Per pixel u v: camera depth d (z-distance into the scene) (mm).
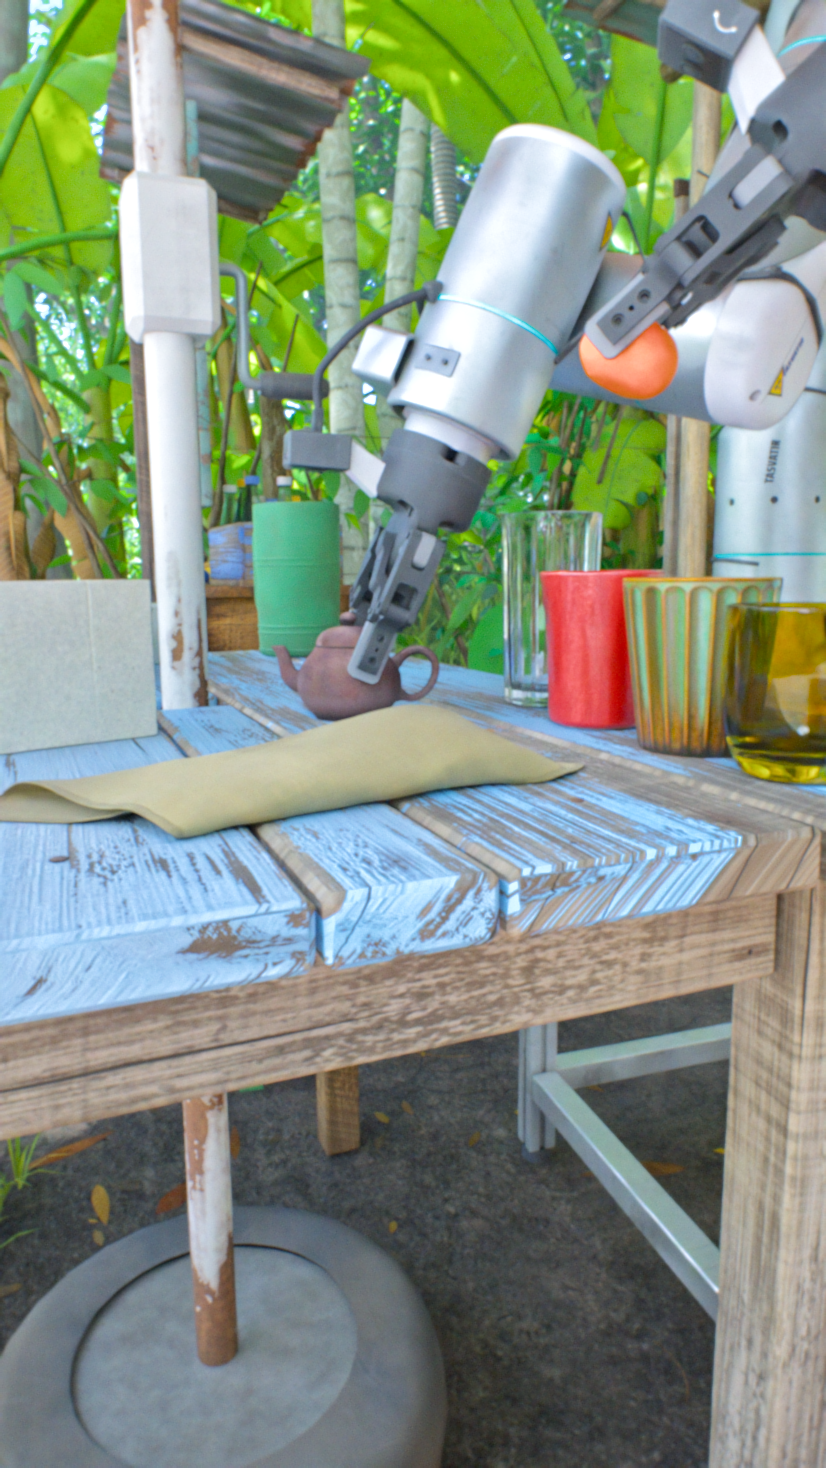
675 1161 1307
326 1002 375
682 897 351
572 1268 1108
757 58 445
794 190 433
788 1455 502
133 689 587
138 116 681
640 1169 1073
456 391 593
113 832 375
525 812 400
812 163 429
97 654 570
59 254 3382
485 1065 1569
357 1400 795
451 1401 930
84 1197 1243
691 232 450
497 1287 1079
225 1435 773
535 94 3516
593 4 2639
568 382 690
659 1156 1319
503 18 6281
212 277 699
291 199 6774
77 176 3230
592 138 6523
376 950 306
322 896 304
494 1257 1127
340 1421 775
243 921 287
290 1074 374
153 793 380
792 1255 480
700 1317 1032
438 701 751
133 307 685
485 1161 1312
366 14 3332
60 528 2992
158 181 674
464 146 3714
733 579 483
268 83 1962
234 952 288
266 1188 1258
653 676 514
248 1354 854
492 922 322
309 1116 1425
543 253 583
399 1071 1552
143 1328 885
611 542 4462
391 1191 1250
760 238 452
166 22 672
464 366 592
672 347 481
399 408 660
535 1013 414
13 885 312
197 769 415
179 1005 352
